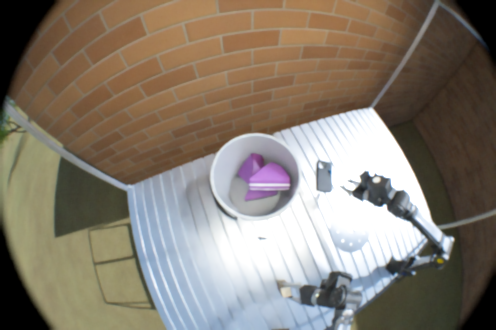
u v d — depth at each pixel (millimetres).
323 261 599
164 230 636
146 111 544
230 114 769
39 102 188
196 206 685
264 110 830
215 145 965
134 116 533
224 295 541
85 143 484
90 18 146
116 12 185
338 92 869
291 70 629
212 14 325
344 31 469
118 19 206
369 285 536
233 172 678
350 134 849
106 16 175
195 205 687
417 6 259
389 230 637
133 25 249
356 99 999
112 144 588
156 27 291
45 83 169
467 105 862
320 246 625
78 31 149
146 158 801
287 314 508
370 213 676
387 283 527
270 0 324
